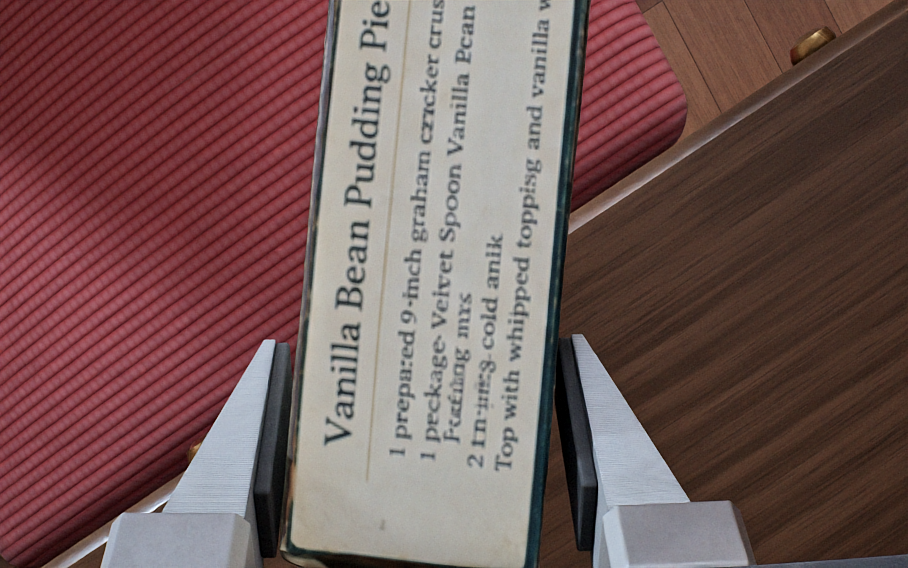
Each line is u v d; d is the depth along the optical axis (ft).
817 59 0.992
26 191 1.986
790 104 0.989
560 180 0.468
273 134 1.944
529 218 0.467
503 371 0.467
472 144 0.469
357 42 0.469
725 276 0.999
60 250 1.991
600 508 0.450
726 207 0.997
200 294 1.988
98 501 2.088
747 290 0.998
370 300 0.466
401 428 0.466
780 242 0.994
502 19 0.470
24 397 2.047
